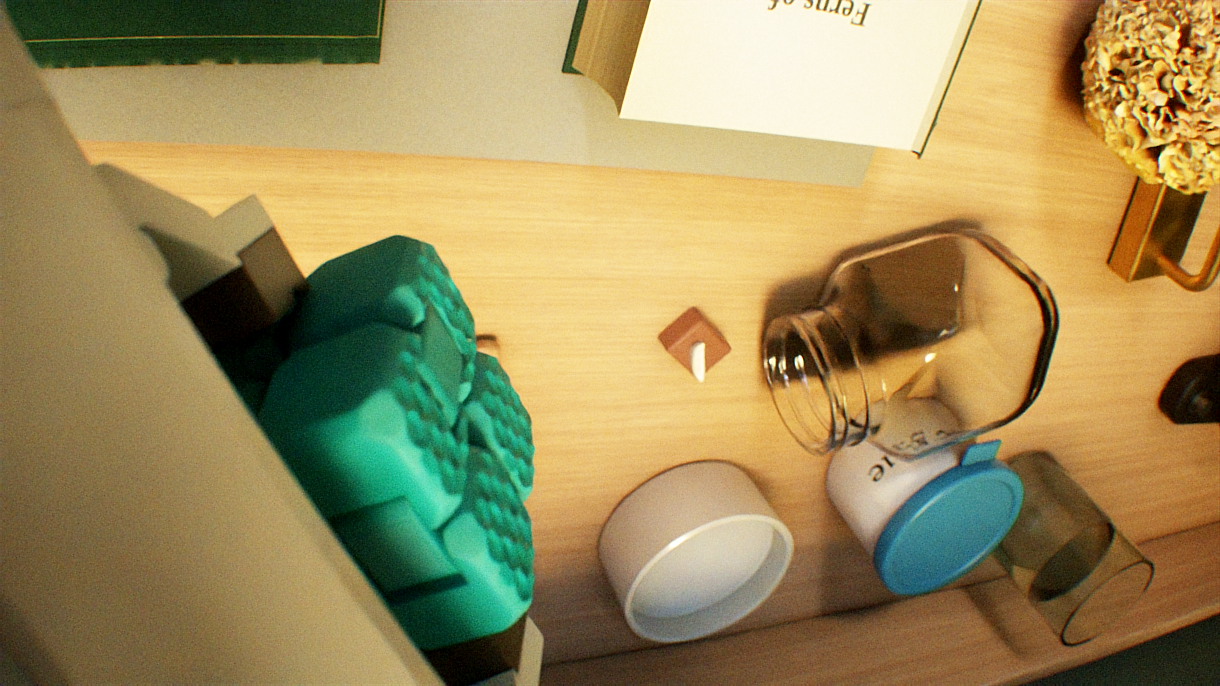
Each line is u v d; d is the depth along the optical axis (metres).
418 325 0.127
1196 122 0.401
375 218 0.396
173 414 0.076
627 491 0.543
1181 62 0.410
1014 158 0.505
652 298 0.471
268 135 0.357
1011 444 0.661
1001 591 0.756
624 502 0.542
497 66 0.374
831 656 0.664
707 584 0.570
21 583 0.054
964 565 0.583
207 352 0.086
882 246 0.506
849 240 0.495
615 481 0.535
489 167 0.401
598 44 0.369
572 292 0.453
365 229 0.397
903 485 0.542
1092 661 0.754
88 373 0.069
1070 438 0.689
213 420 0.081
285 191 0.375
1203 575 0.827
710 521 0.511
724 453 0.554
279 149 0.365
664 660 0.632
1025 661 0.695
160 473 0.072
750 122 0.367
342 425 0.108
